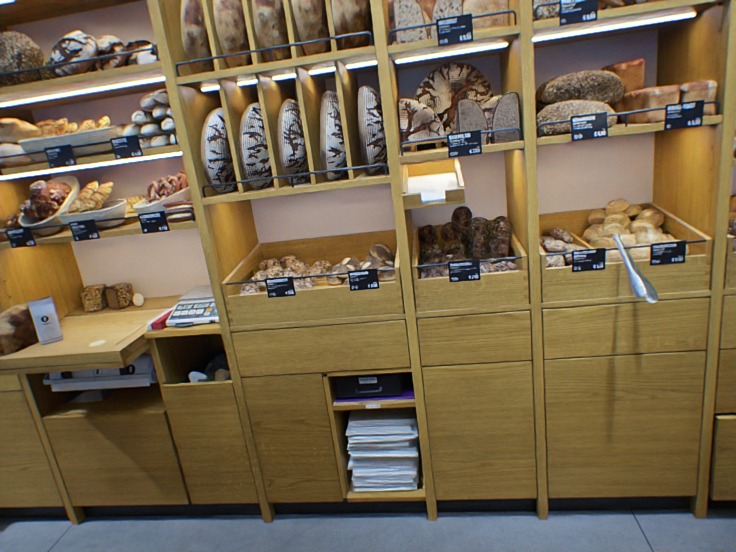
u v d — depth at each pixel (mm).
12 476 2224
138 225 1868
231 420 1988
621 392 1746
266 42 1596
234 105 1728
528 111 1519
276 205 2184
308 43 1548
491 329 1738
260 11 1532
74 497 2214
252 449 2015
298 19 1535
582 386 1758
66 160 1751
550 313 1695
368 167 1689
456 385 1818
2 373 1872
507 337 1740
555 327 1707
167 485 2127
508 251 1884
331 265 2136
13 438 2158
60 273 2283
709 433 1749
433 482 1972
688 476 1808
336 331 1816
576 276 1651
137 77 1734
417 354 1801
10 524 2325
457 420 1860
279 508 2149
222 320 1861
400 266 1713
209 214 1809
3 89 1709
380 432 1956
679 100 1505
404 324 1774
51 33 2089
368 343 1814
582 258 1628
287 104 1670
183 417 2013
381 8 1487
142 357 2035
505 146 1558
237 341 1880
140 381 2013
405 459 1993
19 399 2092
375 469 2022
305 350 1854
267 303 1822
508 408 1819
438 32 1485
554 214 2024
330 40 1640
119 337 1914
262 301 1822
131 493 2165
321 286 1925
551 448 1844
